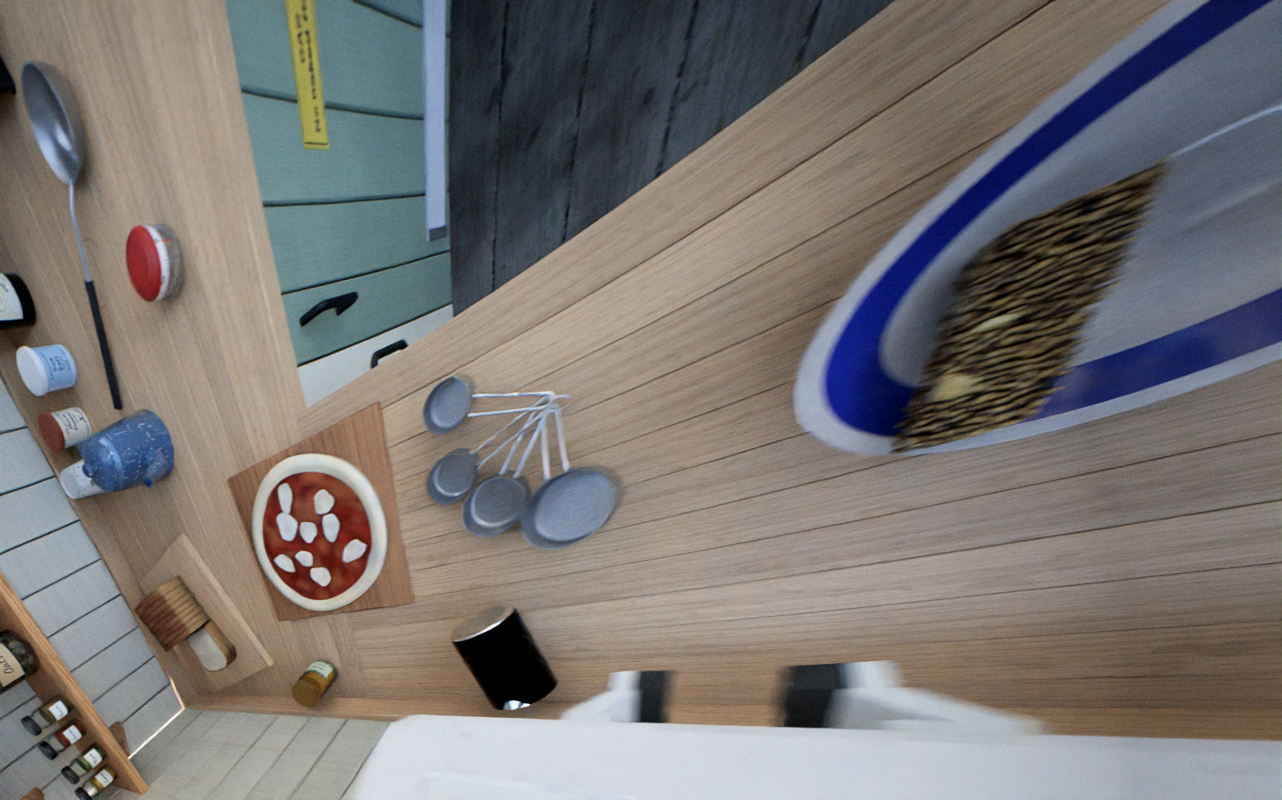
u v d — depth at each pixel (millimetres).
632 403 482
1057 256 344
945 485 435
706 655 572
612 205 977
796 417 444
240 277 613
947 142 370
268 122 618
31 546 973
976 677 492
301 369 705
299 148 663
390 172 835
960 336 358
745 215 407
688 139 913
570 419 510
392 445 619
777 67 859
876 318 375
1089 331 366
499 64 975
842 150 383
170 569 1021
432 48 878
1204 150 346
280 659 1017
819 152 391
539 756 152
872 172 382
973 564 453
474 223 1075
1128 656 455
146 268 621
